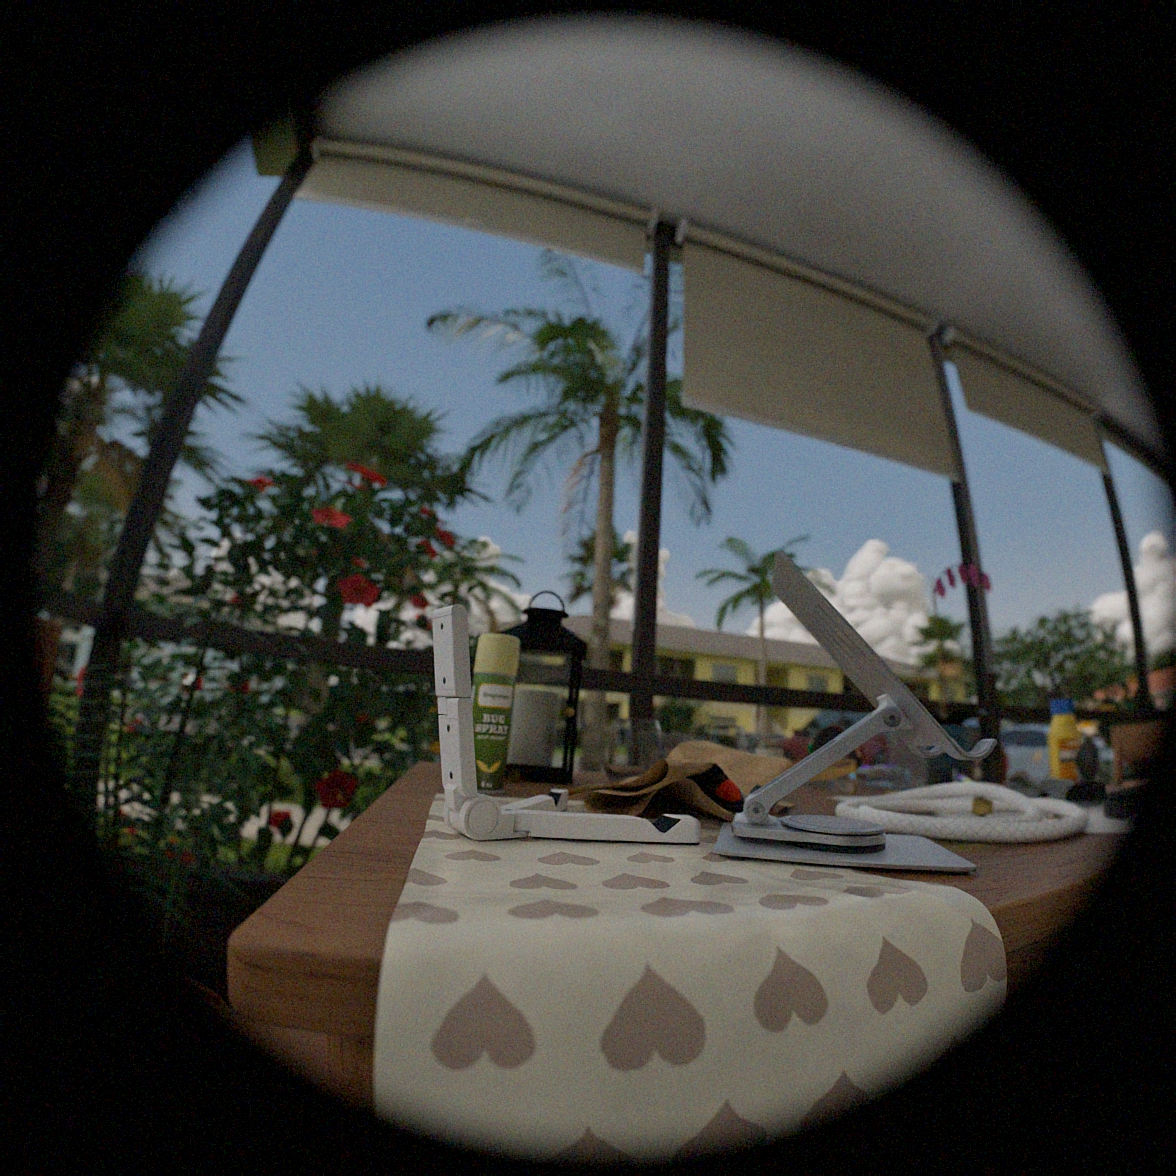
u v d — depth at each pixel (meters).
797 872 0.287
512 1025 0.140
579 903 0.204
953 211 1.440
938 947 0.187
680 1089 0.141
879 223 1.545
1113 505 2.078
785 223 1.601
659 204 1.581
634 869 0.281
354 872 0.228
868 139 1.270
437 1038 0.132
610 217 1.559
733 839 0.353
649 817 0.468
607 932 0.173
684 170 1.457
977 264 1.619
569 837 0.344
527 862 0.279
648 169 1.464
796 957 0.175
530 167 1.477
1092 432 2.119
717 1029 0.152
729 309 1.591
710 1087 0.143
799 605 0.416
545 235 1.465
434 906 0.184
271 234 1.277
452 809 0.323
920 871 0.289
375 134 1.351
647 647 1.239
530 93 1.245
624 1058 0.142
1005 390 1.944
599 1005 0.149
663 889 0.243
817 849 0.323
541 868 0.269
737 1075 0.146
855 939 0.185
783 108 1.228
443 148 1.412
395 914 0.169
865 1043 0.160
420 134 1.363
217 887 0.870
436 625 0.347
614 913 0.190
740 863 0.307
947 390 1.841
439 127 1.343
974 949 0.190
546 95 1.250
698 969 0.164
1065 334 1.826
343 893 0.197
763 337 1.599
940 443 1.714
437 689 0.344
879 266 1.712
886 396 1.695
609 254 1.512
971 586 1.631
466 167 1.415
